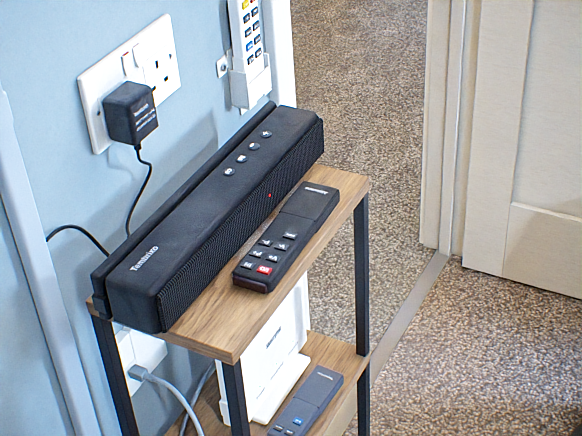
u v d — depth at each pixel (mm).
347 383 1171
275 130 1015
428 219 2400
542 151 2082
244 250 952
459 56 2065
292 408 1122
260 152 983
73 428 988
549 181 2119
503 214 2218
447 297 2300
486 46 1982
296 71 3253
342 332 2224
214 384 1183
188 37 993
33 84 798
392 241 2484
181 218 899
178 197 931
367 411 1278
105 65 866
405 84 3138
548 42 1924
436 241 2430
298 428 1098
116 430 1068
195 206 913
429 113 2207
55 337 894
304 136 1014
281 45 1158
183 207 913
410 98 3064
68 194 879
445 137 2210
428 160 2289
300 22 3556
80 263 924
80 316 947
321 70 3248
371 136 2896
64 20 812
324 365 1198
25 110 797
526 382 2068
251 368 1079
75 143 869
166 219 899
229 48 1071
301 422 1102
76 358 931
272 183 967
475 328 2210
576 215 2138
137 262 850
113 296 842
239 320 871
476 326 2215
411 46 3351
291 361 1186
